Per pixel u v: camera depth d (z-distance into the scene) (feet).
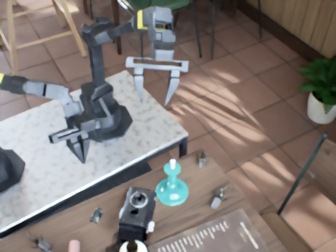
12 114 8.483
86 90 5.224
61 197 4.292
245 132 8.099
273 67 9.567
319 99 8.007
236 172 7.401
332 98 7.489
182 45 10.201
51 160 4.644
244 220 3.885
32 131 4.964
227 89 9.017
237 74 9.381
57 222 3.907
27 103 8.720
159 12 3.078
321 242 6.432
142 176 4.287
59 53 9.980
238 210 3.963
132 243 3.127
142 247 3.269
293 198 7.006
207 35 10.502
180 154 5.209
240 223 3.863
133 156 4.682
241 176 7.338
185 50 10.052
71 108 3.645
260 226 3.869
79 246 3.522
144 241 3.764
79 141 3.865
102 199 4.088
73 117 3.566
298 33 9.695
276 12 10.108
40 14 11.253
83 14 11.244
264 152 7.738
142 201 3.710
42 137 4.894
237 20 11.001
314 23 9.135
